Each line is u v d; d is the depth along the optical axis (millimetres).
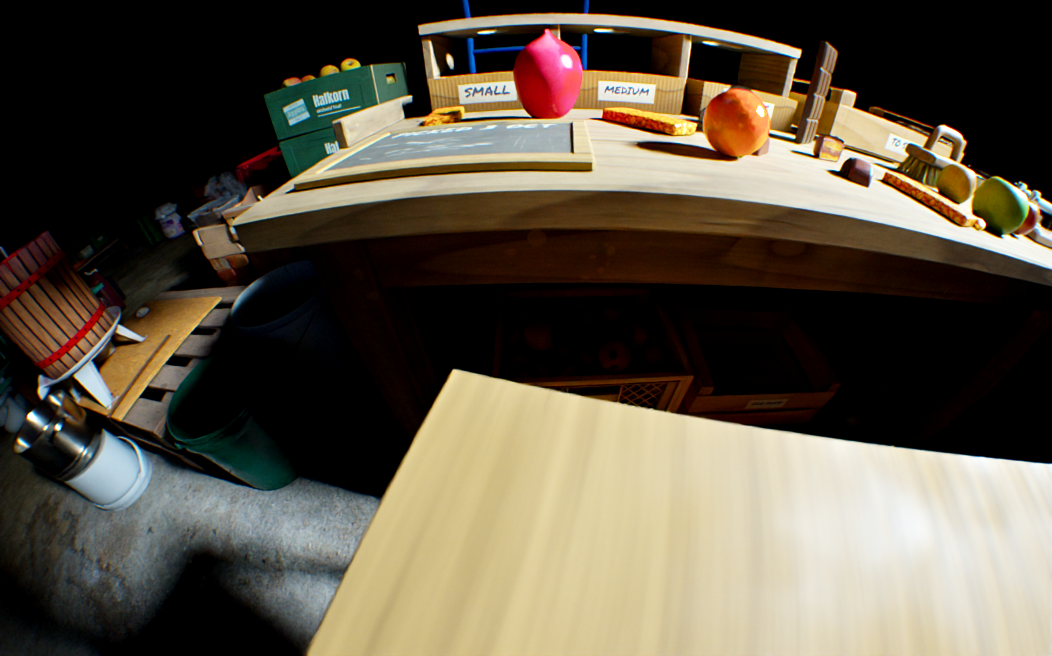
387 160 235
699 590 81
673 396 674
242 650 477
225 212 940
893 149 399
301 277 1077
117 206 2563
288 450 781
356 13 2295
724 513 98
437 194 194
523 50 302
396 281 299
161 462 810
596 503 104
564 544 95
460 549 94
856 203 201
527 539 96
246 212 207
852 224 189
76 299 545
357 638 72
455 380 143
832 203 193
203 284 1688
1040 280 187
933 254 195
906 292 283
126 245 2542
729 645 68
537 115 350
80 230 2101
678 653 69
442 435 124
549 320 815
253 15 2089
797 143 373
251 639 502
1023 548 55
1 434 713
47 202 1539
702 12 2239
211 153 2287
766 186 205
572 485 109
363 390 1072
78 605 392
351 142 339
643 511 101
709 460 112
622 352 660
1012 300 268
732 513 97
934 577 64
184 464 818
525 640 74
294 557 669
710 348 960
